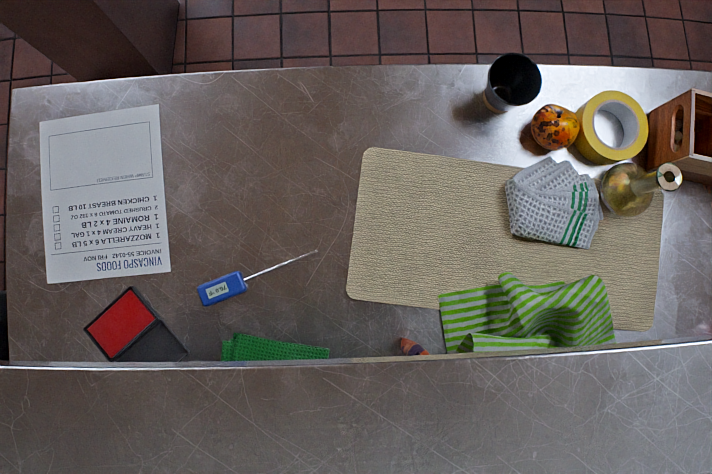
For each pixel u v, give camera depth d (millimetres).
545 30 1905
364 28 1903
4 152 1877
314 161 956
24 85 1892
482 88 964
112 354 922
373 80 965
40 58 1898
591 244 944
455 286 940
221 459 427
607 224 946
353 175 955
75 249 945
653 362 432
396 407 430
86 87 964
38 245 947
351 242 948
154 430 429
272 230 949
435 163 952
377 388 431
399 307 942
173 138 958
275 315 941
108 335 924
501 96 956
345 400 430
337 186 954
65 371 431
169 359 933
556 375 431
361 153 957
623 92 913
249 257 947
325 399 430
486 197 949
